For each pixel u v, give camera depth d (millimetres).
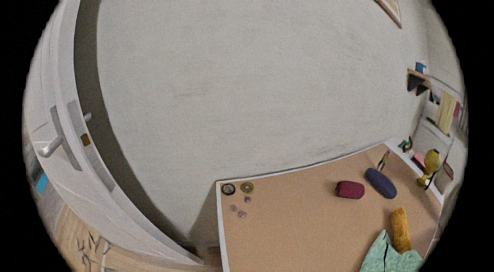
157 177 359
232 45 242
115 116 248
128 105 247
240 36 235
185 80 256
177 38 212
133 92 238
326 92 329
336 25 241
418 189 187
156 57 219
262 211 290
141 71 223
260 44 249
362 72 318
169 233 574
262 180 380
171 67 237
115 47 176
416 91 471
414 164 306
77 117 102
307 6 214
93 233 411
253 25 228
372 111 410
